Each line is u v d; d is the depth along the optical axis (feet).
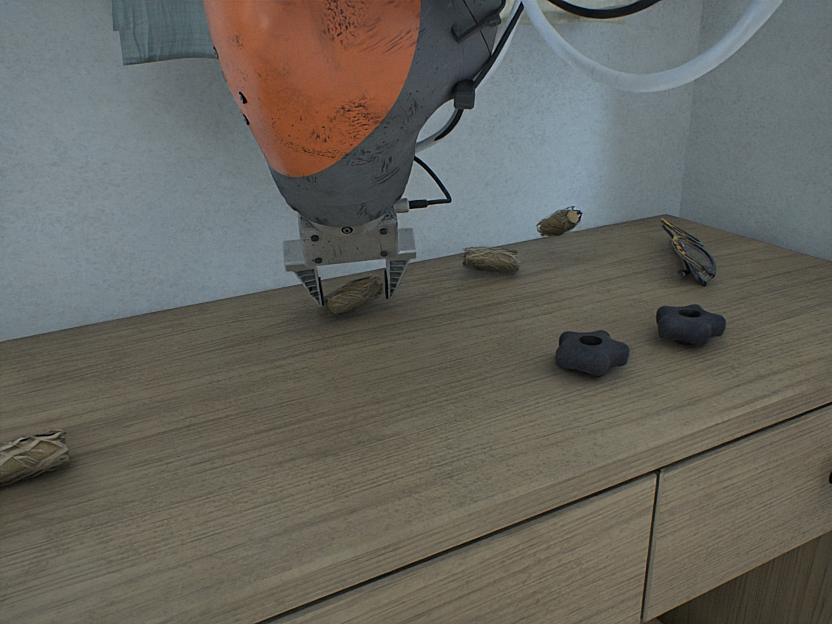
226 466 1.510
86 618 1.141
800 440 1.831
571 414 1.667
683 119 3.137
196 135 2.236
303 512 1.367
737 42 0.793
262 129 1.461
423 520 1.338
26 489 1.453
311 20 1.237
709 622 3.389
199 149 2.253
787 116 2.763
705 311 1.986
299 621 1.265
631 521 1.614
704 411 1.666
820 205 2.720
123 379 1.876
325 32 1.253
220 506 1.389
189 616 1.153
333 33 1.259
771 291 2.328
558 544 1.523
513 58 2.659
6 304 2.142
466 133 2.669
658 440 1.570
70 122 2.067
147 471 1.500
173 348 2.040
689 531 1.732
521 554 1.479
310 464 1.509
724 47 0.810
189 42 1.914
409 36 1.340
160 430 1.645
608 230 2.979
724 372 1.836
